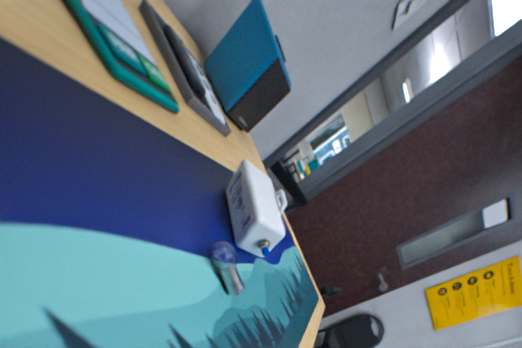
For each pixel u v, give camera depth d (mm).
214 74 321
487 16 2036
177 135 202
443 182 1324
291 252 435
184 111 230
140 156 148
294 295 360
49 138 100
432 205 1389
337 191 1485
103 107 133
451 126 1208
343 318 2106
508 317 1738
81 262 95
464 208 1356
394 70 4142
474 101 1145
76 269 93
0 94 89
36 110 99
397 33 537
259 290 247
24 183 86
